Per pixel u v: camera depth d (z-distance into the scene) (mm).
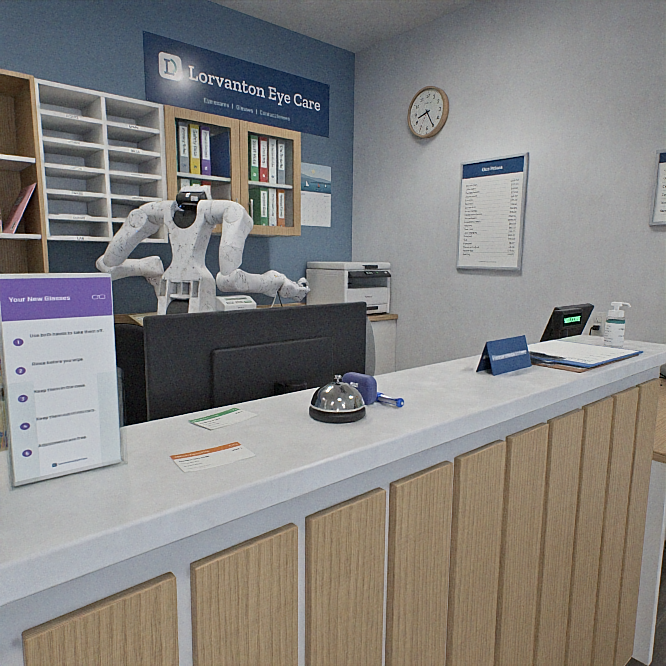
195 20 2958
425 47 3267
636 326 2487
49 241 2611
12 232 2230
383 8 3063
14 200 2483
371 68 3627
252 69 3218
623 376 1175
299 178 3127
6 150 2440
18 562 406
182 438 671
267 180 3049
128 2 2720
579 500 1179
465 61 3060
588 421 1153
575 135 2623
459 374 1052
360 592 720
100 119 2418
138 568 519
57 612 473
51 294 522
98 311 551
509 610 1014
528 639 1084
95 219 2433
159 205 2207
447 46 3145
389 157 3573
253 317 970
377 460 665
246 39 3175
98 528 452
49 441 538
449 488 832
